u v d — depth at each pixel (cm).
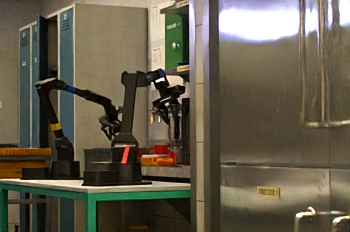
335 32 228.0
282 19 251.1
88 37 515.6
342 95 225.1
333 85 228.7
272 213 254.9
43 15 726.8
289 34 247.7
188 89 480.8
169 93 385.4
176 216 492.8
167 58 473.5
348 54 222.9
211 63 304.6
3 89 698.2
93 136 514.4
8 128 698.6
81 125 511.7
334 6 228.5
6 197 410.5
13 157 445.5
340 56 225.9
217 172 303.8
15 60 703.2
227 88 280.0
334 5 228.5
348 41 222.9
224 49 282.1
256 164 275.1
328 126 224.2
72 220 512.0
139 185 330.6
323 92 223.8
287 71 248.3
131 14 527.4
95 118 515.4
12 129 699.9
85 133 512.5
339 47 226.4
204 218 306.1
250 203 266.3
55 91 566.3
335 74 227.9
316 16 235.8
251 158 266.2
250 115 266.7
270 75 256.5
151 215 517.3
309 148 238.2
